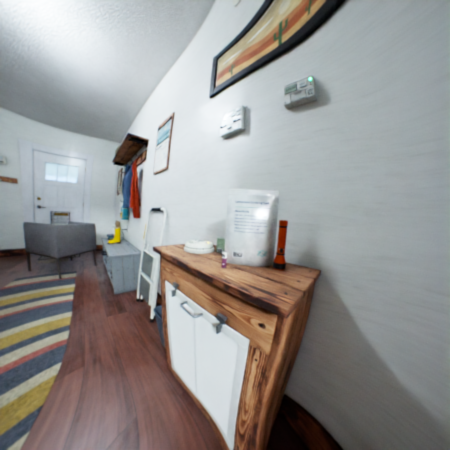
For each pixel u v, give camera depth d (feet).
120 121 7.440
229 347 1.245
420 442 0.950
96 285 5.194
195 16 2.875
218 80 2.545
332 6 1.216
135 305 4.441
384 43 1.021
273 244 1.600
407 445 0.987
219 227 2.604
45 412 1.608
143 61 3.939
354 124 1.216
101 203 9.952
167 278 2.093
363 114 1.146
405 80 0.946
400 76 0.962
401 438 1.000
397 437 1.012
